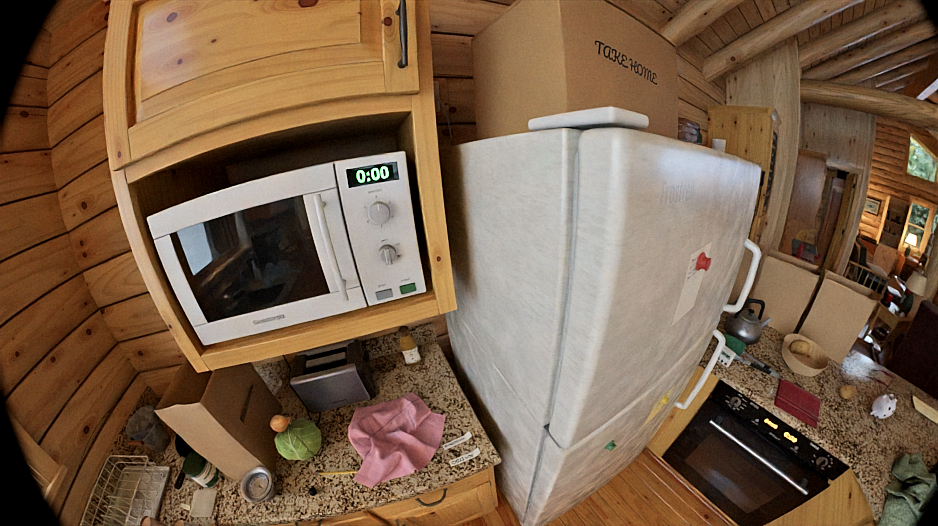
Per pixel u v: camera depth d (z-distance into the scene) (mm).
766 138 1206
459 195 547
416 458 590
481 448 626
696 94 1443
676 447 903
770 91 1280
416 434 667
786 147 1339
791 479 331
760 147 1277
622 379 343
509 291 428
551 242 294
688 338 479
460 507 741
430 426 696
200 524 215
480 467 573
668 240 259
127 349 422
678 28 965
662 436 1035
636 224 216
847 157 1430
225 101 215
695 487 764
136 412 325
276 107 259
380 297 464
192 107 189
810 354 576
